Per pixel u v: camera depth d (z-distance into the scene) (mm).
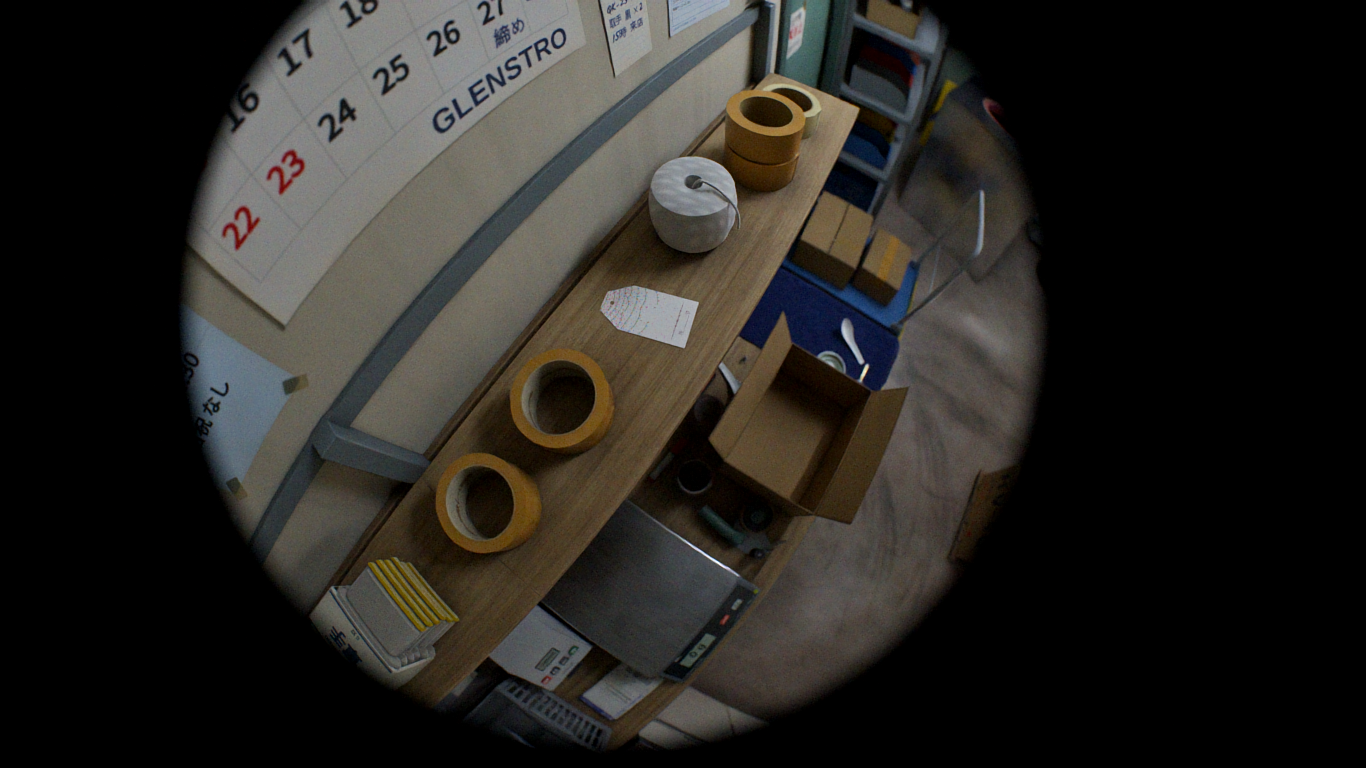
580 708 675
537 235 453
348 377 314
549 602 749
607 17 344
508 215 381
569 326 488
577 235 520
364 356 322
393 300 325
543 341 484
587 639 725
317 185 213
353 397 314
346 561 390
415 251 322
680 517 907
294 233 213
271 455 256
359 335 307
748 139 484
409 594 307
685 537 881
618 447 414
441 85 254
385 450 362
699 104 602
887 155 1680
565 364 426
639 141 522
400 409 393
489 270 416
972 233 1718
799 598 1327
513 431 436
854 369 1001
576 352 419
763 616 1320
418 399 412
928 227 2046
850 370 1002
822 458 910
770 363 843
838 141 582
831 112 621
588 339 477
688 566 756
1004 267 1845
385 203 270
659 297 489
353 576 362
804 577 1371
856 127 1775
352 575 363
